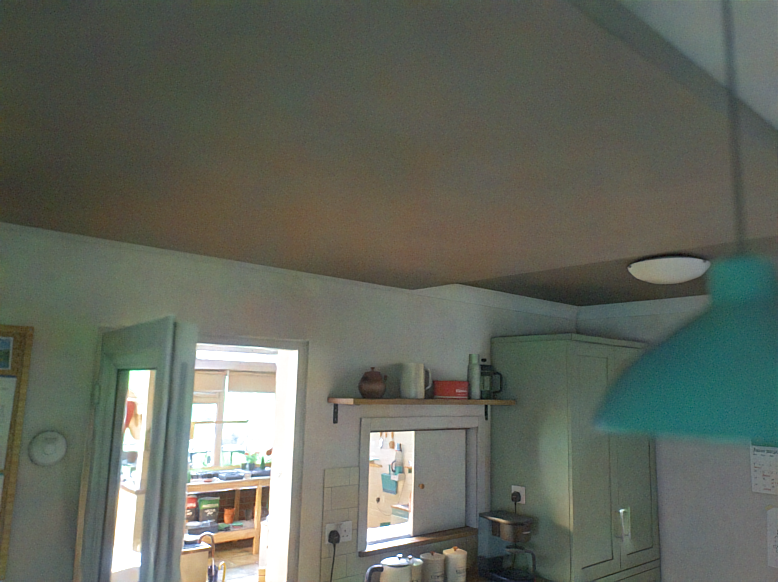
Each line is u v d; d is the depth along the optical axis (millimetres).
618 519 3284
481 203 1664
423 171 1430
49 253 2099
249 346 2576
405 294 3157
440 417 3213
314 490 2687
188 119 1181
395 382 3053
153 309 2310
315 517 2677
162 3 820
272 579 2744
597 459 3225
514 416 3359
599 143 1241
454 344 3356
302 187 1571
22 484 1980
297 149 1317
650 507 3530
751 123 1192
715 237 1953
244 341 2563
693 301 3545
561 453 3107
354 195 1625
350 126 1193
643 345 3619
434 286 3049
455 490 3323
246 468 7095
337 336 2851
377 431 3007
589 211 1710
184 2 816
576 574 2991
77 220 1962
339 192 1603
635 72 962
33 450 1978
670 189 1508
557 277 3041
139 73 1009
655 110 1090
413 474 3141
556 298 3731
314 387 2740
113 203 1761
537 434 3231
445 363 3296
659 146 1248
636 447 3496
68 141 1308
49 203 1779
